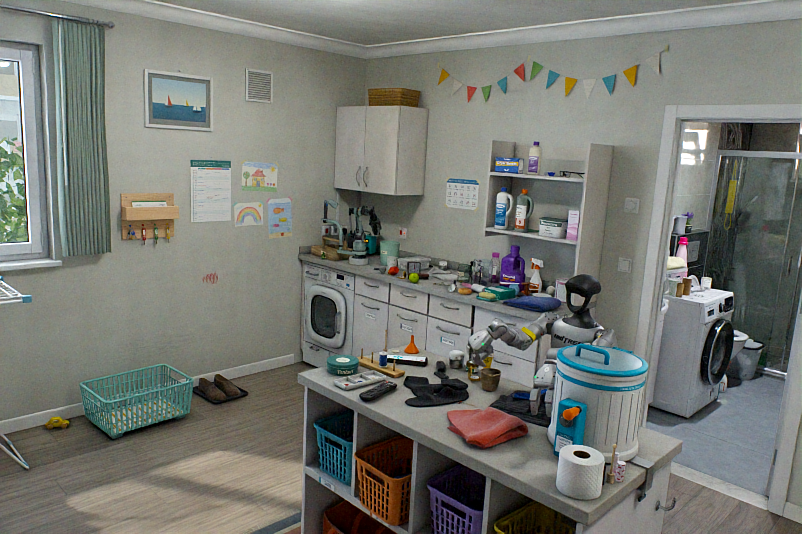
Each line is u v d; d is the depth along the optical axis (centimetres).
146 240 406.4
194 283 435.9
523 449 183.8
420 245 488.6
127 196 391.7
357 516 250.1
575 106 384.3
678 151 347.7
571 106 386.2
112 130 379.8
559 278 386.1
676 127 342.5
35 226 365.0
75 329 383.8
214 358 457.4
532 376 350.4
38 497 302.5
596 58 371.6
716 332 431.9
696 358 429.4
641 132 356.7
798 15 296.3
